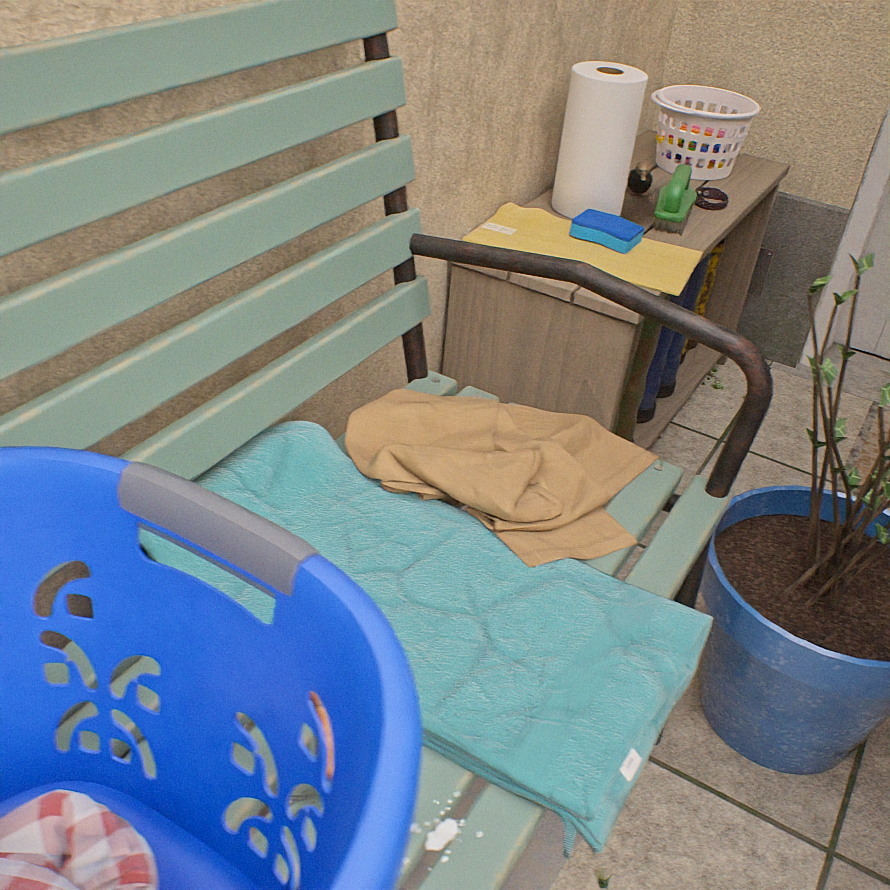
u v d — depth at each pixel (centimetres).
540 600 85.0
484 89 136.8
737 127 171.9
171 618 58.7
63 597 61.1
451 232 144.2
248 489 91.4
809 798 123.9
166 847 65.3
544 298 139.5
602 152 149.6
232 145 82.8
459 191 141.6
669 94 181.6
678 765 126.4
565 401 146.3
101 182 72.1
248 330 88.7
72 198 70.2
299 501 93.5
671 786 123.6
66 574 97.9
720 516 102.2
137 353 78.6
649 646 80.6
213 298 102.0
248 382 91.3
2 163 74.3
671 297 164.9
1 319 67.1
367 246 102.0
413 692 45.2
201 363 84.3
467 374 154.0
